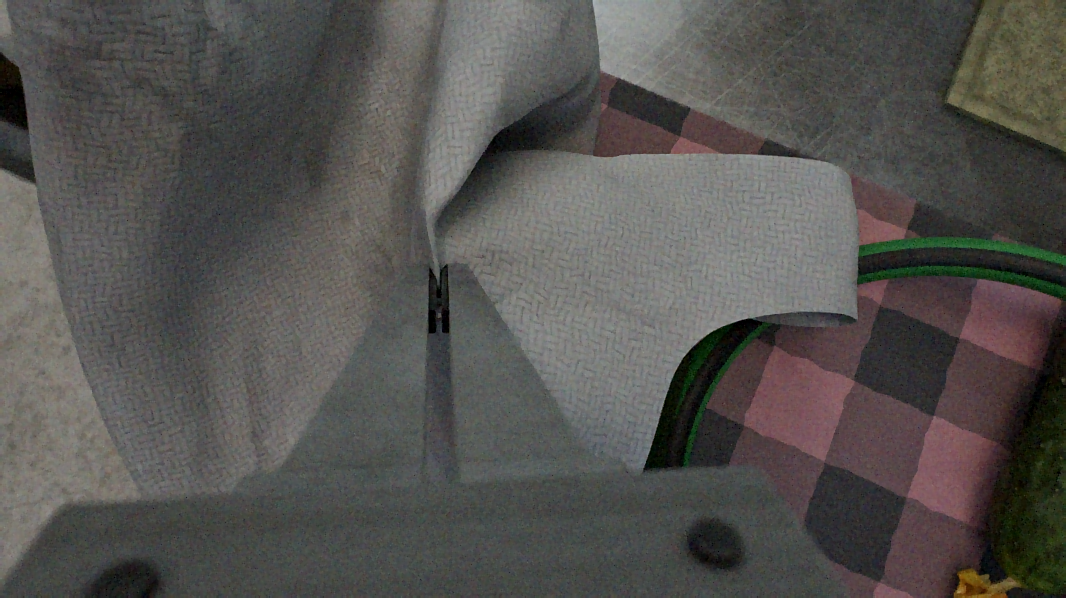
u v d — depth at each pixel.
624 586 0.068
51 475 0.262
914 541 0.273
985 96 0.304
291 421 0.270
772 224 0.240
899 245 0.267
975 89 0.305
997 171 0.302
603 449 0.211
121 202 0.197
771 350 0.287
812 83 0.309
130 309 0.219
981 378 0.285
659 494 0.082
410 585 0.067
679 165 0.251
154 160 0.195
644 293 0.221
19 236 0.278
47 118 0.176
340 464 0.103
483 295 0.172
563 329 0.208
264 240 0.268
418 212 0.200
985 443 0.280
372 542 0.072
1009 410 0.283
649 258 0.225
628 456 0.214
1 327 0.272
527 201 0.221
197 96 0.193
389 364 0.134
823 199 0.245
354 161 0.294
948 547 0.273
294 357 0.276
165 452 0.236
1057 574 0.237
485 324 0.155
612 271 0.218
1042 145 0.303
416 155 0.276
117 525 0.072
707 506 0.080
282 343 0.274
